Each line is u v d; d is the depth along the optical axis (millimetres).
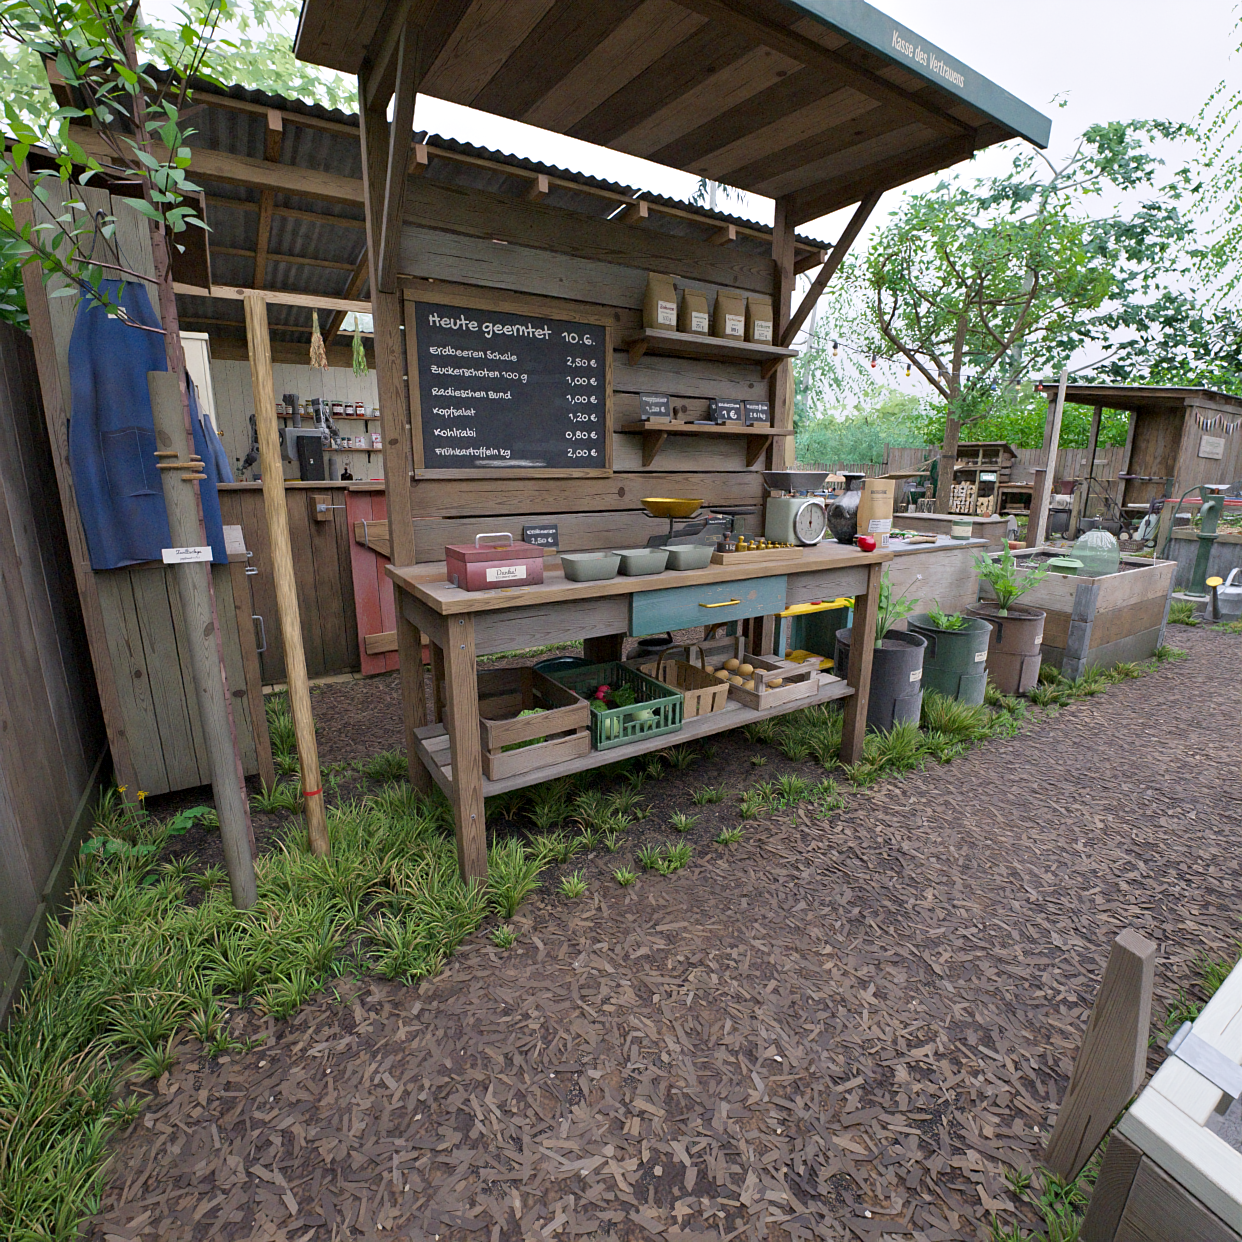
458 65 1553
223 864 1791
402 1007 1321
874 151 1934
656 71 1550
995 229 7541
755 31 1333
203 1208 934
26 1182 884
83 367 1652
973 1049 1219
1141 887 1696
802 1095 1133
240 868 1507
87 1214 916
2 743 1334
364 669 3327
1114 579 3250
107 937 1300
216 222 3547
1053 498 7490
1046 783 2268
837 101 1649
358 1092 1130
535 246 1888
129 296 1680
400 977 1400
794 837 1946
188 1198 946
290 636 1533
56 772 1660
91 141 2439
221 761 1439
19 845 1348
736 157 2037
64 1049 1113
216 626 1540
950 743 2475
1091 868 1777
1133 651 3613
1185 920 1563
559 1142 1048
